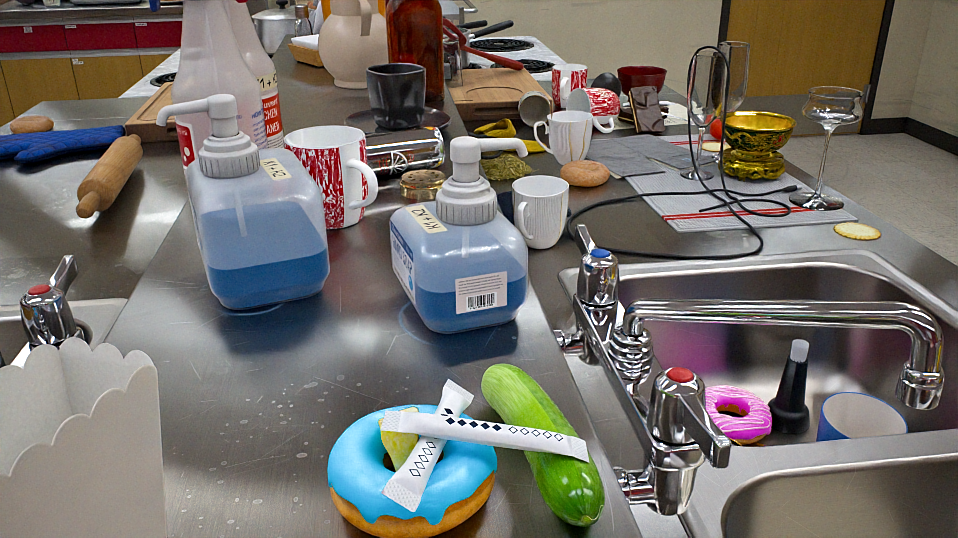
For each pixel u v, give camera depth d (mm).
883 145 4715
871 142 4775
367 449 444
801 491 699
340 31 1391
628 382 606
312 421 526
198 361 597
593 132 1700
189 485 470
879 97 4838
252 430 518
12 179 1466
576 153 1460
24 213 1303
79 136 1629
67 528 319
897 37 4691
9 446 349
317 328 640
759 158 1384
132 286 1049
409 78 1118
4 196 1381
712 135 1616
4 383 344
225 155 657
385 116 1141
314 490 464
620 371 620
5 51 3907
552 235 1116
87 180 1255
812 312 514
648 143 1593
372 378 572
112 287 1047
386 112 1136
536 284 1037
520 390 499
